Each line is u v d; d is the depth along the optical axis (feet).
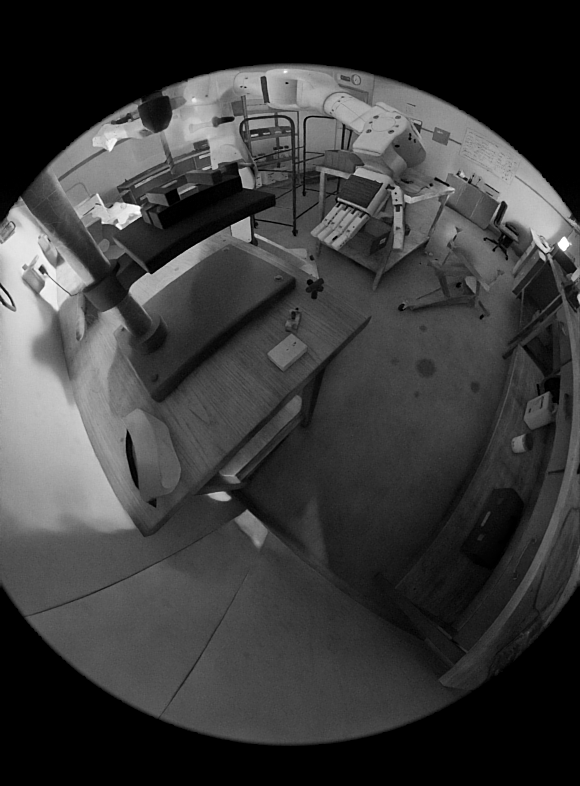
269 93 0.511
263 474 3.937
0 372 0.524
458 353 4.655
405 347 4.697
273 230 6.299
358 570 3.311
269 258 1.623
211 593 1.031
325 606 1.949
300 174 8.205
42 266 1.158
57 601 0.250
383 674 0.912
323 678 0.705
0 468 0.347
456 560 2.545
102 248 1.376
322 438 4.116
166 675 0.307
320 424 4.199
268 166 7.224
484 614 0.937
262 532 2.943
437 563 2.576
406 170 3.479
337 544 3.500
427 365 4.549
